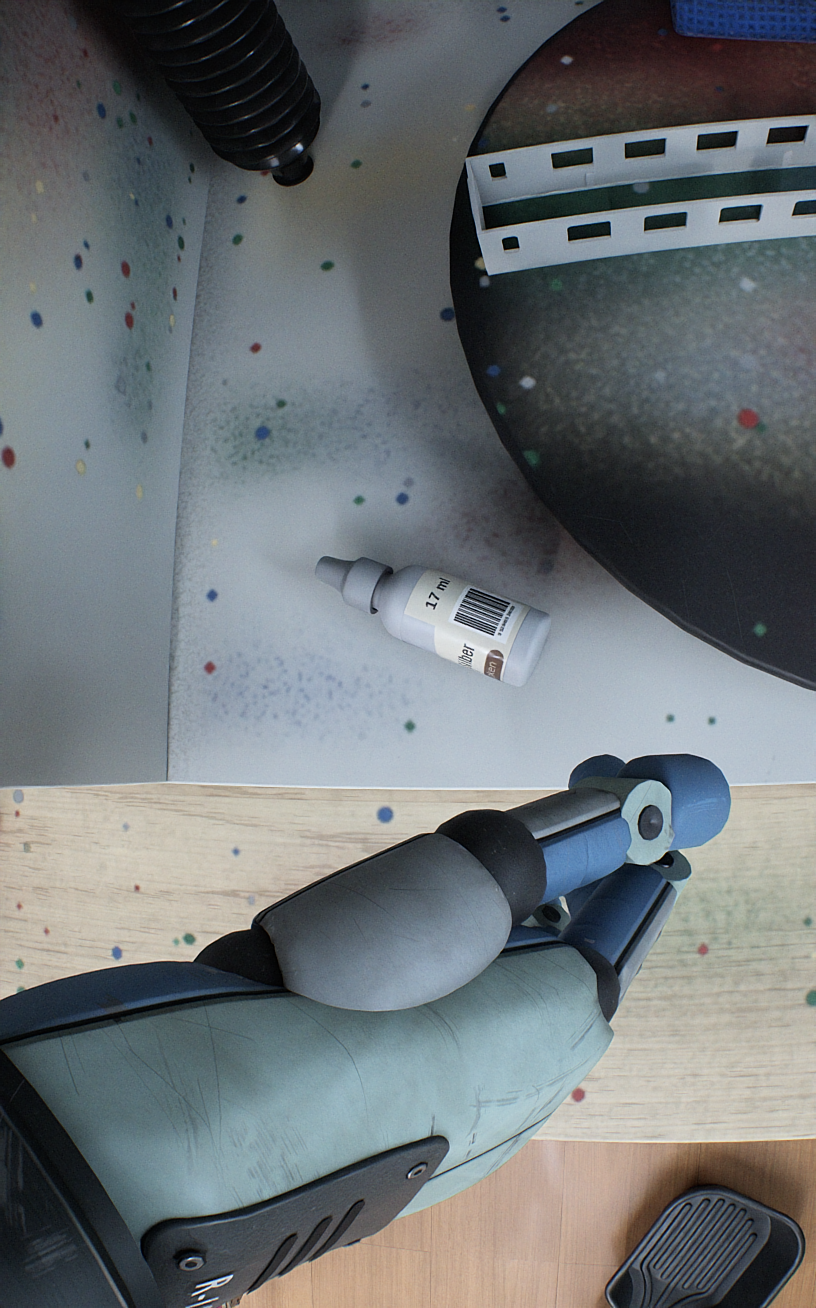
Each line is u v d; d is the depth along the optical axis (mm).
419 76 312
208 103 250
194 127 311
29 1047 75
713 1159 981
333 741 281
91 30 230
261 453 302
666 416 242
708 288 244
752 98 249
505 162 244
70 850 313
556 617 269
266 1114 77
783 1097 240
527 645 244
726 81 252
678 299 246
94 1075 74
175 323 303
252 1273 79
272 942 96
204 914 296
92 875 309
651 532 239
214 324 316
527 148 238
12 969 313
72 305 236
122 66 251
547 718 266
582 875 121
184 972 88
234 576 298
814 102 243
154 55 231
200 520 304
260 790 297
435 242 298
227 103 249
